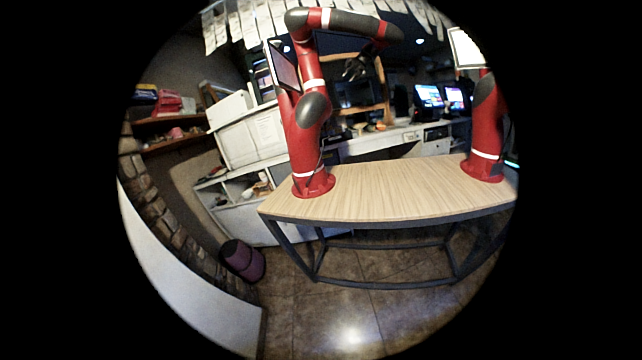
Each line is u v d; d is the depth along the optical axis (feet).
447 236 2.085
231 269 2.667
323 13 0.793
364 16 0.774
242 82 7.261
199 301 0.853
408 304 1.540
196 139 2.934
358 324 1.529
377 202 1.165
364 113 28.720
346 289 2.432
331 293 2.413
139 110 1.107
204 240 2.709
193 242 1.614
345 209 1.211
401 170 1.541
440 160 1.428
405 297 1.723
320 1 1.357
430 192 1.009
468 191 0.770
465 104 2.511
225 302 1.263
